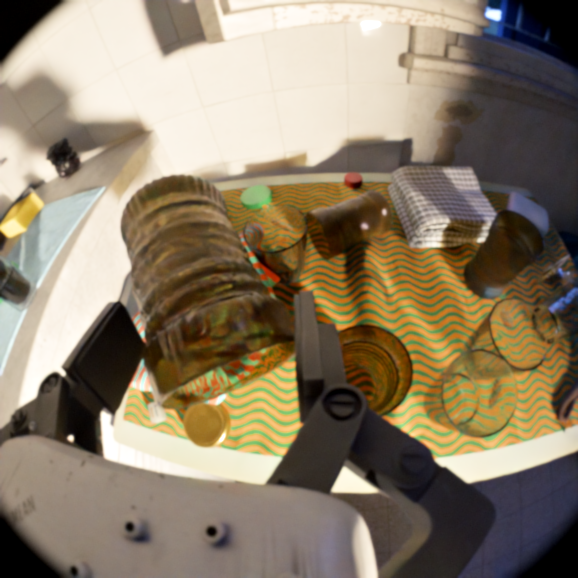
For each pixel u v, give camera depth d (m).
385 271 0.364
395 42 0.310
